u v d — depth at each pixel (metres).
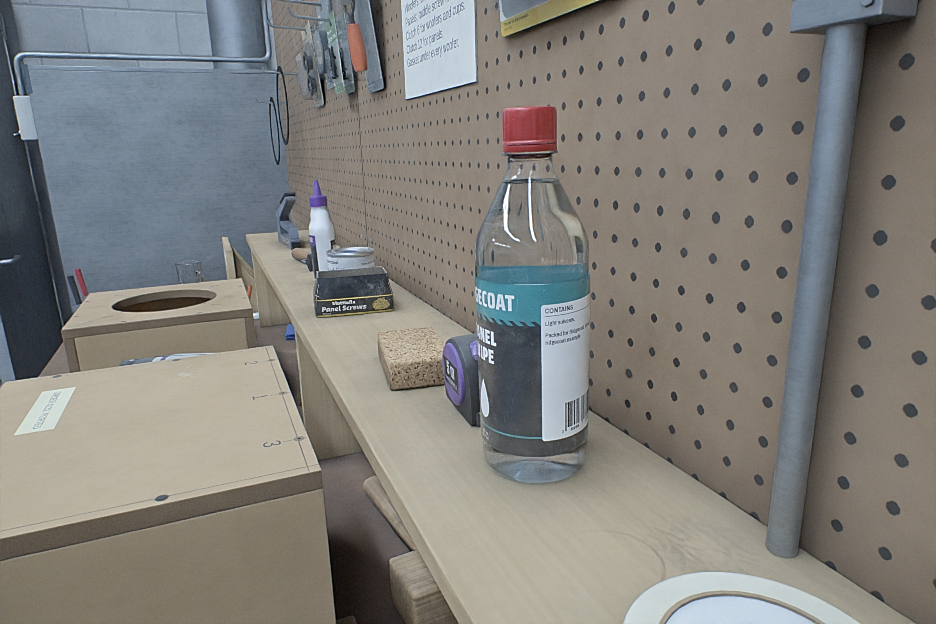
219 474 0.463
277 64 2.105
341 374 0.634
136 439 0.524
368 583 0.726
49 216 3.033
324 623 0.498
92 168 2.059
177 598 0.446
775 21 0.323
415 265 0.949
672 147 0.404
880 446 0.299
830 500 0.328
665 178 0.414
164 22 3.039
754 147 0.345
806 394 0.313
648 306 0.447
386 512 0.822
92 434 0.536
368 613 0.679
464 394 0.508
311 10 1.450
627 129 0.444
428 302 0.913
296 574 0.478
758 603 0.275
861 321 0.300
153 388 0.637
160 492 0.441
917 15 0.260
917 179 0.268
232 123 2.189
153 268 2.199
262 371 0.678
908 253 0.276
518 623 0.298
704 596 0.278
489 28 0.624
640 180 0.438
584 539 0.359
